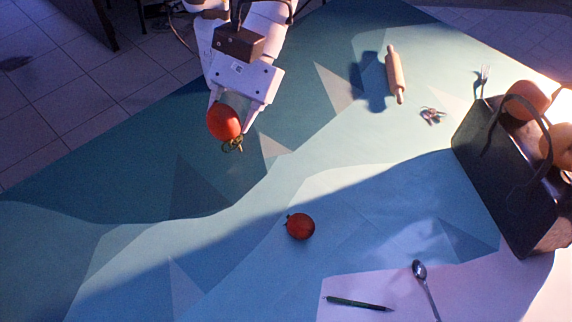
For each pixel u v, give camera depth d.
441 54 1.252
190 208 0.949
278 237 0.906
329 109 1.124
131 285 0.845
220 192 0.973
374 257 0.877
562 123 0.734
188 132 1.081
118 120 2.112
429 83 1.179
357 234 0.908
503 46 2.205
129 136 1.074
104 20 2.248
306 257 0.878
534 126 0.830
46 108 2.166
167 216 0.938
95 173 1.008
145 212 0.944
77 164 1.024
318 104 1.135
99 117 2.126
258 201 0.959
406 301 0.822
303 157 1.031
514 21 2.324
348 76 1.198
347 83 1.181
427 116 1.103
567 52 2.167
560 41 2.222
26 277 0.856
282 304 0.821
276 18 0.669
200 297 0.830
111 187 0.984
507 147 0.825
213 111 0.695
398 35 1.306
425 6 2.412
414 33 1.311
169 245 0.896
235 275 0.856
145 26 2.562
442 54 1.252
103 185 0.987
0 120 2.120
